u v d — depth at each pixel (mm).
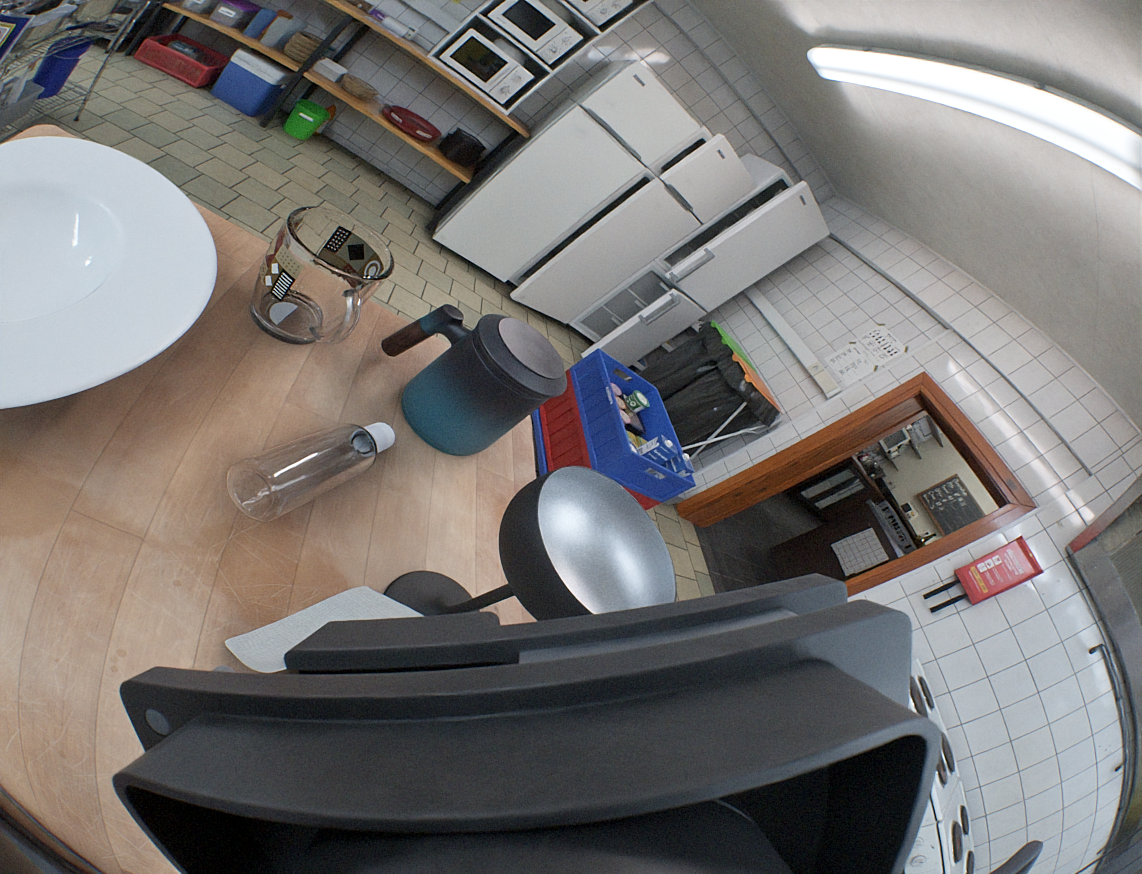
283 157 1926
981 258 1781
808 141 2634
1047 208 1039
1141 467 1121
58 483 148
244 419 257
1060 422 1468
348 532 269
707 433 2661
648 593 233
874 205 2571
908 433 4963
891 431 2274
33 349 131
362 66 2097
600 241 2574
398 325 434
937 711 1273
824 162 2722
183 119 1455
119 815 75
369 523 285
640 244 2694
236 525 217
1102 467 1263
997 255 1613
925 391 2024
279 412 280
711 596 72
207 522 205
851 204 2888
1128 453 1187
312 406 304
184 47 1497
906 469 5621
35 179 145
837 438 2277
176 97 1472
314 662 59
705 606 68
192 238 237
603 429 1647
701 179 2332
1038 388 1593
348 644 62
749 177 2405
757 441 2616
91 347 158
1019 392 1675
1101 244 876
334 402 322
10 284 144
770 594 68
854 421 2235
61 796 54
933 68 896
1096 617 1044
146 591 160
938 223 1946
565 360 2904
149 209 220
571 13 1815
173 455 208
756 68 2213
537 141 2141
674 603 71
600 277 2863
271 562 220
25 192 143
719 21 1937
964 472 5032
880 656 50
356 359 365
